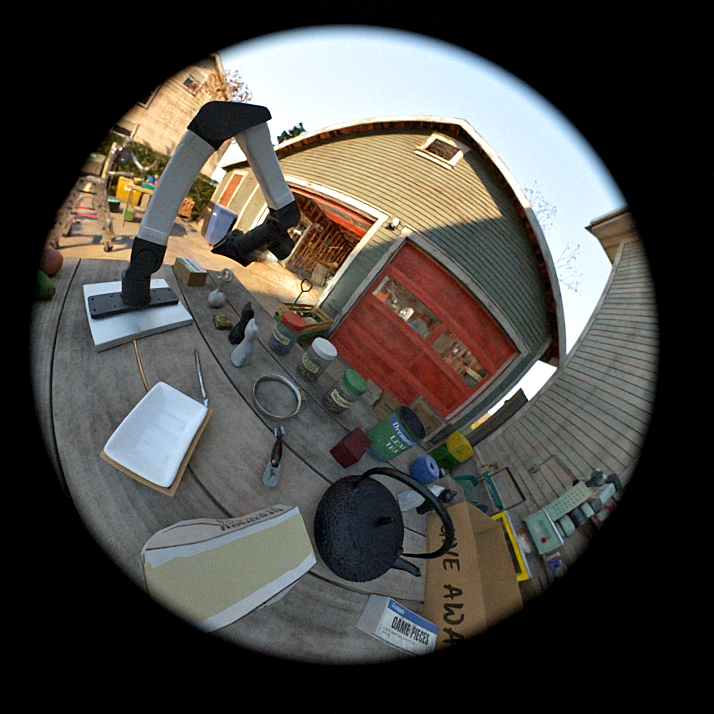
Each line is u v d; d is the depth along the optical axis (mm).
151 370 146
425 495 116
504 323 1505
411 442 291
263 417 252
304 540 78
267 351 405
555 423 809
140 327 150
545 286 1140
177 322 226
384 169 1574
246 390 269
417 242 1719
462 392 2013
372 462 320
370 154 1553
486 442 1616
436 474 308
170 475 73
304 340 2221
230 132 83
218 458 149
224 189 2668
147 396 100
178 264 306
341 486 182
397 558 105
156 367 156
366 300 2258
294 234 7181
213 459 143
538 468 687
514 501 687
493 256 1403
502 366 1687
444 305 1904
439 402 2158
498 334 1667
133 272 117
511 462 1064
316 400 383
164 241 140
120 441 52
